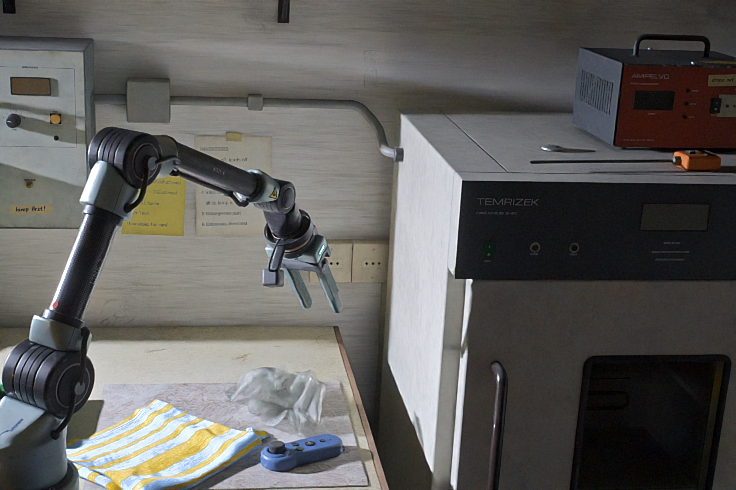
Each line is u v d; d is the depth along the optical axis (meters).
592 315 1.692
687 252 1.682
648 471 2.153
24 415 1.188
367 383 2.357
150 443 1.743
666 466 2.176
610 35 2.203
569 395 1.727
